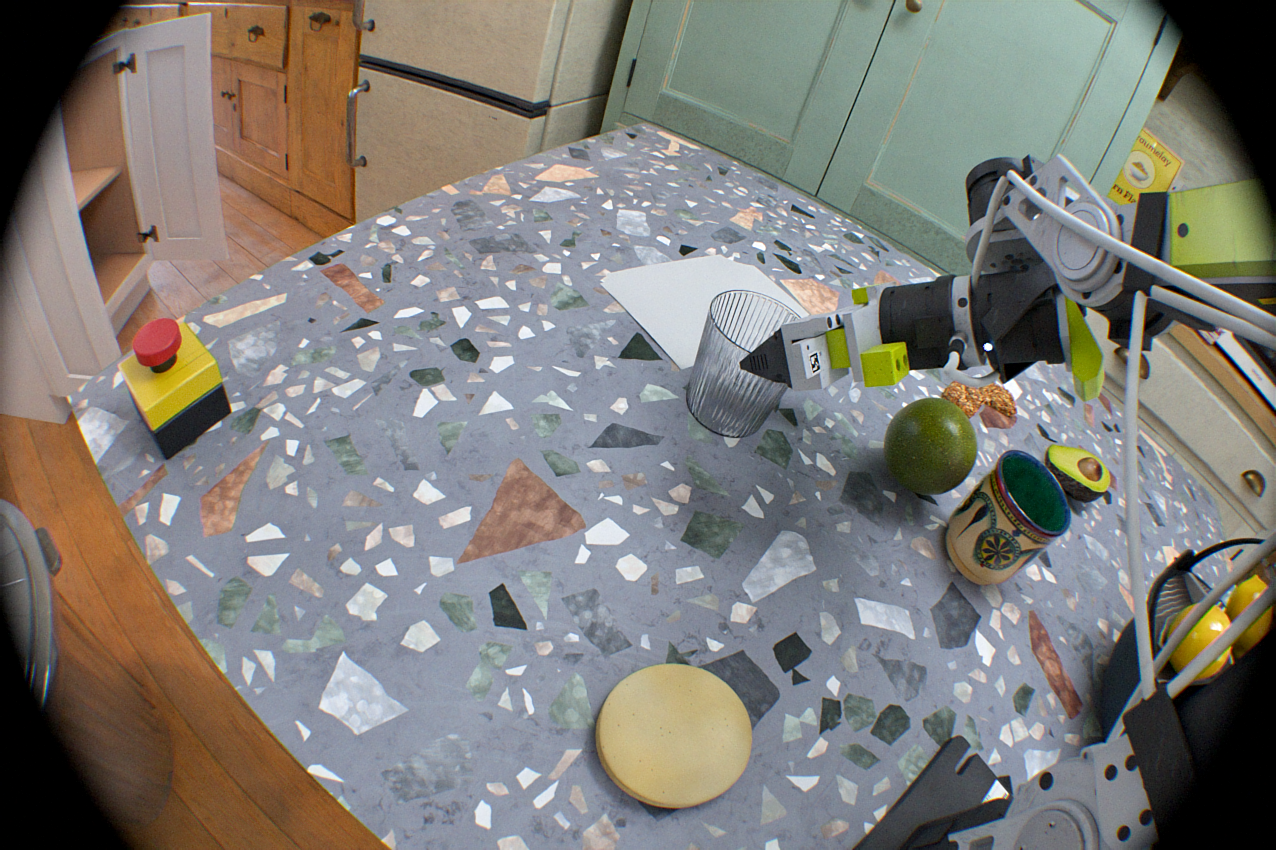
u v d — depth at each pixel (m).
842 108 0.910
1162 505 0.613
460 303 0.517
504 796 0.262
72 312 0.782
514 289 0.549
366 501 0.361
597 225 0.670
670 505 0.422
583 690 0.316
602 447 0.443
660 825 0.269
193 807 0.625
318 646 0.288
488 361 0.476
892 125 0.884
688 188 0.809
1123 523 0.553
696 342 0.555
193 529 0.305
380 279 0.516
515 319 0.519
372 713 0.272
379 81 1.178
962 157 0.853
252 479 0.344
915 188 0.934
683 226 0.718
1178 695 0.138
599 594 0.361
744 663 0.350
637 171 0.810
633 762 0.274
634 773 0.270
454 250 0.573
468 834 0.242
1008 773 0.317
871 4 0.765
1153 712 0.127
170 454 0.328
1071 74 0.651
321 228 1.724
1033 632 0.412
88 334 0.825
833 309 0.671
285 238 1.699
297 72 1.370
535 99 1.031
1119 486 0.605
